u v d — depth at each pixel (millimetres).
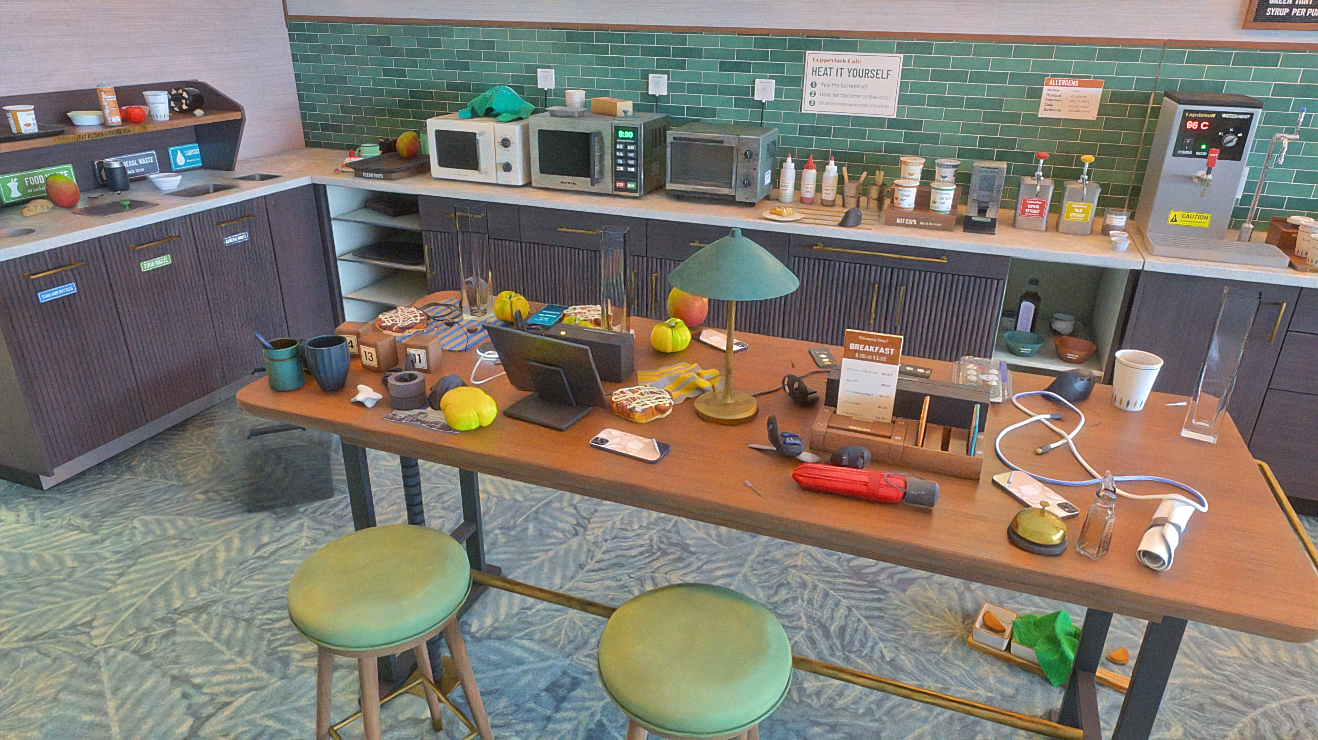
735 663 1410
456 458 1616
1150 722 1487
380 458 3333
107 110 3293
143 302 3248
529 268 3744
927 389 1645
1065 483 1496
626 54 3826
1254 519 1409
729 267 1552
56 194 3181
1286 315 2784
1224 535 1364
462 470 2439
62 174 3203
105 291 3097
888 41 3428
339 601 1538
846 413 1640
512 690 2226
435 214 3810
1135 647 2417
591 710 2168
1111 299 3157
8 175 3225
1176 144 2906
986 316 3126
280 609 2504
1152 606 1233
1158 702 1467
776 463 1553
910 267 3155
